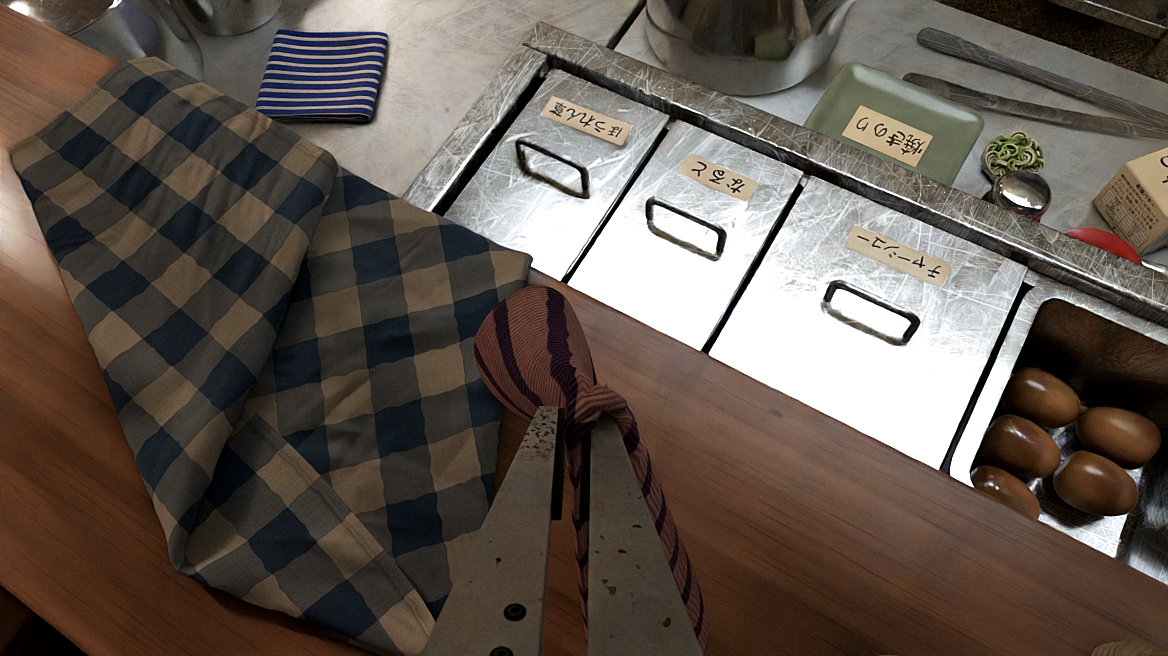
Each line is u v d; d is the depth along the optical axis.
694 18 0.784
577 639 0.405
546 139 0.640
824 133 0.707
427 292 0.488
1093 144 0.780
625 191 0.662
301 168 0.526
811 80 0.836
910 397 0.534
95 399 0.479
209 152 0.542
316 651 0.413
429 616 0.401
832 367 0.547
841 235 0.585
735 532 0.419
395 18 0.917
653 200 0.580
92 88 0.575
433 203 0.616
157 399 0.466
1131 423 0.575
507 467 0.443
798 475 0.428
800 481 0.427
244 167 0.534
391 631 0.404
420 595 0.417
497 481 0.440
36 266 0.520
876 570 0.406
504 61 0.879
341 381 0.470
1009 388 0.604
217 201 0.525
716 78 0.818
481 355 0.262
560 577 0.418
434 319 0.480
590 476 0.168
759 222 0.595
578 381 0.185
